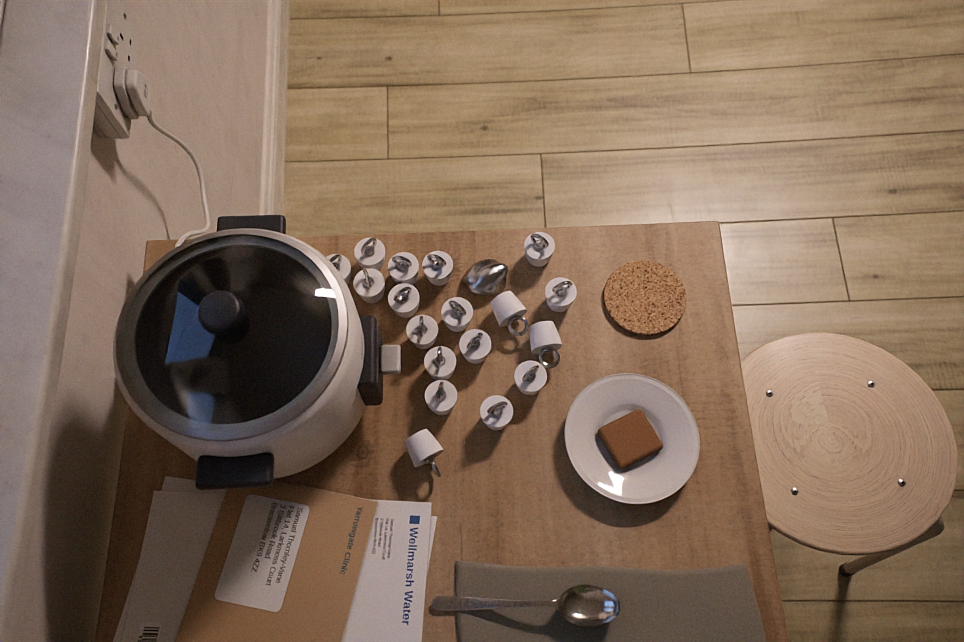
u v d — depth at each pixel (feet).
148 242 3.501
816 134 6.459
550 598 2.979
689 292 3.389
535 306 3.378
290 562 3.029
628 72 6.689
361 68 6.741
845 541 3.975
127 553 3.068
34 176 2.548
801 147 6.423
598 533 3.063
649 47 6.765
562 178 6.370
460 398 3.248
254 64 5.906
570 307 3.374
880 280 6.036
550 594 2.983
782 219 6.217
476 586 2.995
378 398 3.056
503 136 6.507
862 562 5.016
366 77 6.711
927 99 6.540
